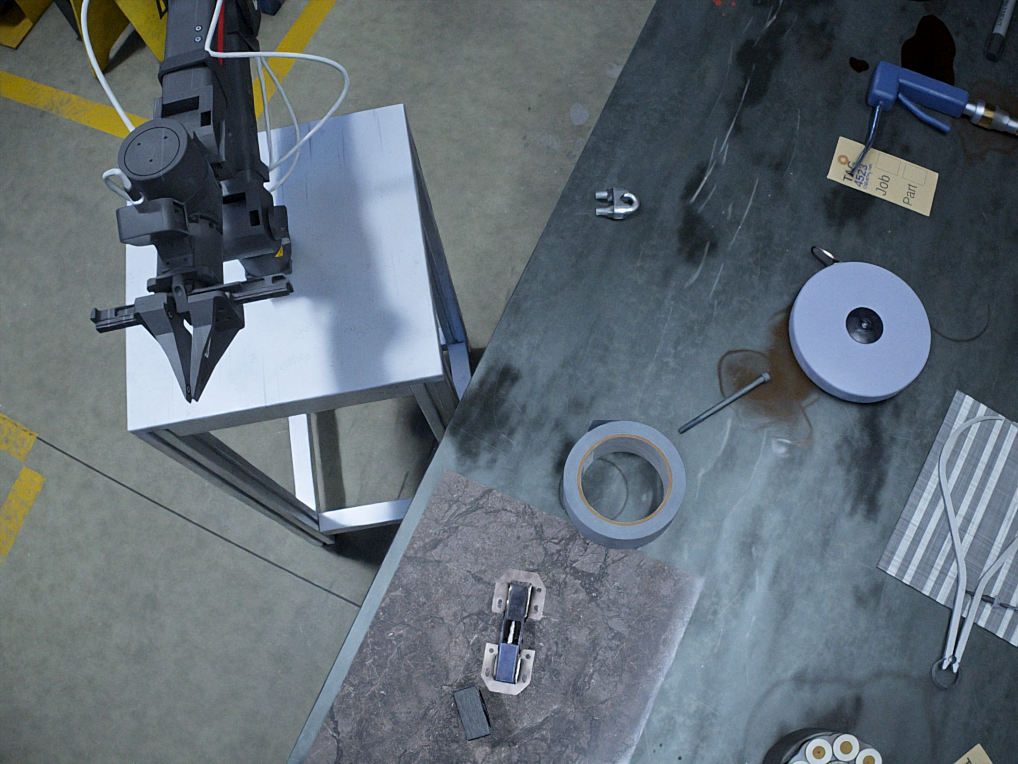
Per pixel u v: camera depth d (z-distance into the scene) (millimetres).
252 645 1704
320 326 994
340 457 1818
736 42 1014
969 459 833
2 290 2006
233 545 1772
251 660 1694
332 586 1734
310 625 1711
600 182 961
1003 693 761
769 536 828
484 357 904
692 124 979
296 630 1709
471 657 806
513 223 1966
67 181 2093
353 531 1767
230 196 901
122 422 1874
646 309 910
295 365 980
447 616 819
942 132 959
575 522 825
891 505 828
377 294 1002
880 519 825
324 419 1847
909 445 846
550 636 807
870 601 800
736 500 841
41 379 1921
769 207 939
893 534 816
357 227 1031
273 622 1717
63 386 1911
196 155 705
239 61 916
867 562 812
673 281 918
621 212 930
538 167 2008
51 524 1809
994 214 922
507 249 1946
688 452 859
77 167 2104
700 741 771
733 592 813
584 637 805
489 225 1968
